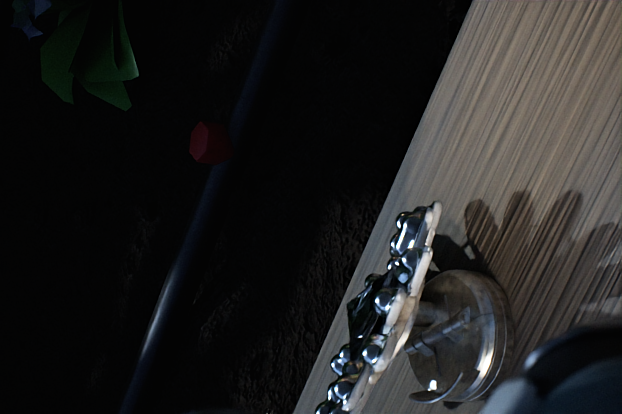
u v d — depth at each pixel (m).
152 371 0.452
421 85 0.360
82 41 0.502
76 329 0.549
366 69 0.385
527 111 0.224
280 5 0.401
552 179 0.217
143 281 0.489
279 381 0.403
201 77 0.470
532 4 0.227
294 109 0.421
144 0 0.513
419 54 0.361
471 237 0.233
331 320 0.377
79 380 0.532
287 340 0.405
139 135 0.495
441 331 0.224
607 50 0.210
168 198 0.479
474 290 0.221
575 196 0.212
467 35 0.241
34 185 0.603
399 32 0.369
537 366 0.055
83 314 0.547
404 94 0.366
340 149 0.386
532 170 0.221
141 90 0.494
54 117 0.590
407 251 0.209
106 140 0.537
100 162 0.537
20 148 0.611
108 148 0.532
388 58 0.372
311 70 0.416
